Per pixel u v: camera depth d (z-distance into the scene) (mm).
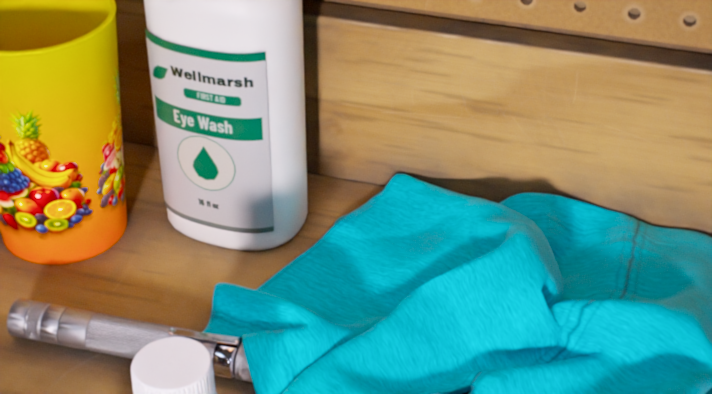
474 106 619
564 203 623
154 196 657
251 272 603
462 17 615
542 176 631
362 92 634
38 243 599
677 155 601
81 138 568
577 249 612
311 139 661
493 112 618
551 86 600
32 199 581
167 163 603
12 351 554
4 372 543
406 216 629
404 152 648
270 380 519
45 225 591
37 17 602
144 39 656
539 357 539
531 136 619
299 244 622
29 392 532
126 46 662
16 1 594
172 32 553
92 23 596
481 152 634
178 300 585
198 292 590
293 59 568
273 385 518
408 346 528
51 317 547
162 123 590
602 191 626
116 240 622
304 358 521
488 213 588
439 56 609
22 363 548
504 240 565
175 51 557
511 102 612
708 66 575
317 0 634
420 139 640
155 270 604
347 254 609
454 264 580
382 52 617
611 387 520
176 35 553
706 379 510
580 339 536
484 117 621
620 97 592
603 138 608
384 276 588
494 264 543
